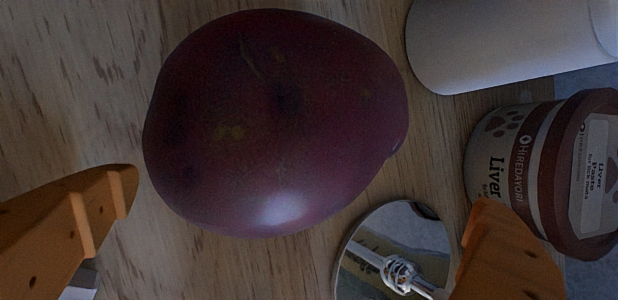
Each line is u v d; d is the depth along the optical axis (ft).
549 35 0.418
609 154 0.591
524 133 0.590
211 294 0.472
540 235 0.604
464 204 0.708
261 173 0.261
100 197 0.209
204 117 0.263
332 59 0.294
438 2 0.540
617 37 0.391
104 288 0.410
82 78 0.384
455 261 0.707
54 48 0.371
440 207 0.674
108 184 0.219
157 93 0.296
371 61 0.328
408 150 0.623
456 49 0.519
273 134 0.260
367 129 0.303
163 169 0.288
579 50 0.411
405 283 0.567
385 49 0.582
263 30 0.287
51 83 0.372
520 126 0.605
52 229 0.172
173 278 0.446
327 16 0.525
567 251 0.558
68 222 0.186
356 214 0.579
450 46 0.525
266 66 0.271
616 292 0.912
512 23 0.443
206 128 0.263
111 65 0.396
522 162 0.575
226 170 0.263
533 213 0.575
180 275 0.450
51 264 0.172
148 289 0.433
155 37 0.416
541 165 0.534
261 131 0.258
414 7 0.583
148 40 0.412
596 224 0.588
